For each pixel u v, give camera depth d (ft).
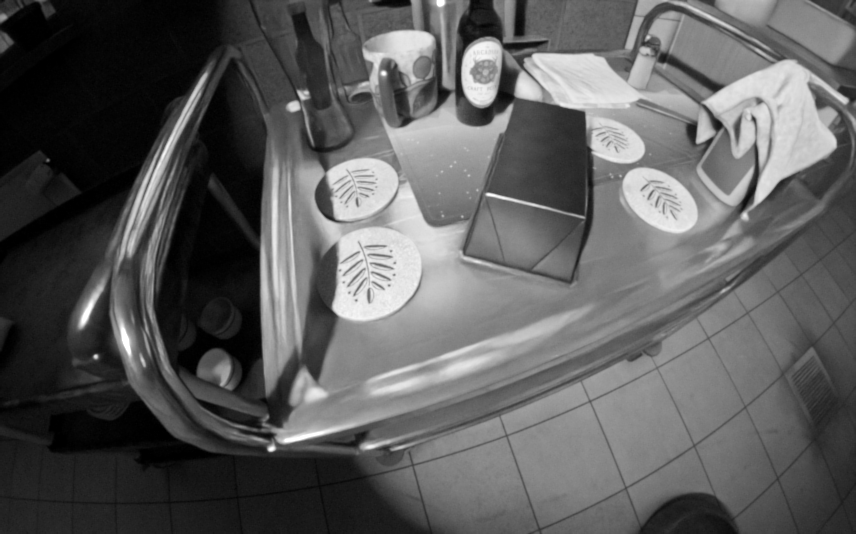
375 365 0.807
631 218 1.008
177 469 2.773
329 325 0.878
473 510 2.527
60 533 2.121
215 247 3.711
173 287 1.054
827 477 1.856
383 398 0.733
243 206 3.349
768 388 2.652
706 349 3.072
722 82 2.357
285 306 0.906
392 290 0.905
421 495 2.647
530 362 0.752
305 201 1.164
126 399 0.849
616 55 1.819
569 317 0.827
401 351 0.823
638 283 0.867
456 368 0.763
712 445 2.478
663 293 0.814
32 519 2.130
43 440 1.365
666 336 2.427
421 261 0.974
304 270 0.989
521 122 0.967
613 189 1.089
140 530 2.333
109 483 2.599
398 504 2.605
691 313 1.624
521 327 0.832
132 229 0.462
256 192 3.259
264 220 1.093
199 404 0.497
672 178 1.079
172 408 0.433
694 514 1.910
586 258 0.933
